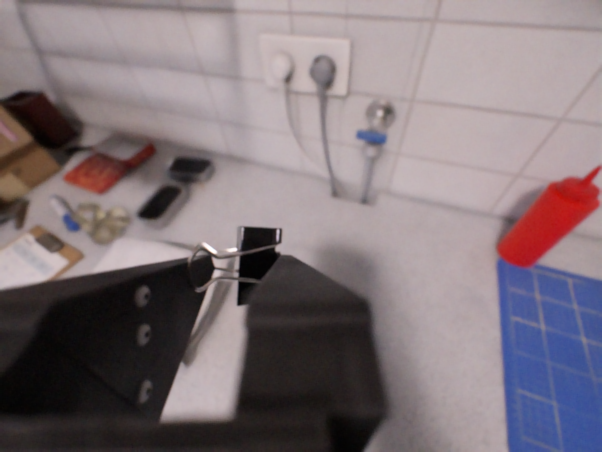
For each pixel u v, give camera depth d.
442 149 0.446
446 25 0.324
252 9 0.390
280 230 0.143
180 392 0.347
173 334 0.099
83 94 0.689
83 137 0.756
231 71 0.480
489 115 0.381
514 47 0.317
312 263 0.461
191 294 0.115
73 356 0.055
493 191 0.470
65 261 0.481
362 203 0.567
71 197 0.597
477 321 0.387
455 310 0.399
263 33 0.405
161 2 0.431
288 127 0.499
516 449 0.295
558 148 0.381
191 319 0.115
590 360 0.347
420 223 0.506
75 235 0.525
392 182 0.537
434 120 0.415
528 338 0.367
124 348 0.071
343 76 0.405
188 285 0.112
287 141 0.557
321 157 0.556
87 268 0.475
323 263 0.460
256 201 0.563
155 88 0.580
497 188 0.463
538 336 0.368
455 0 0.305
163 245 0.435
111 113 0.706
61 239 0.521
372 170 0.533
